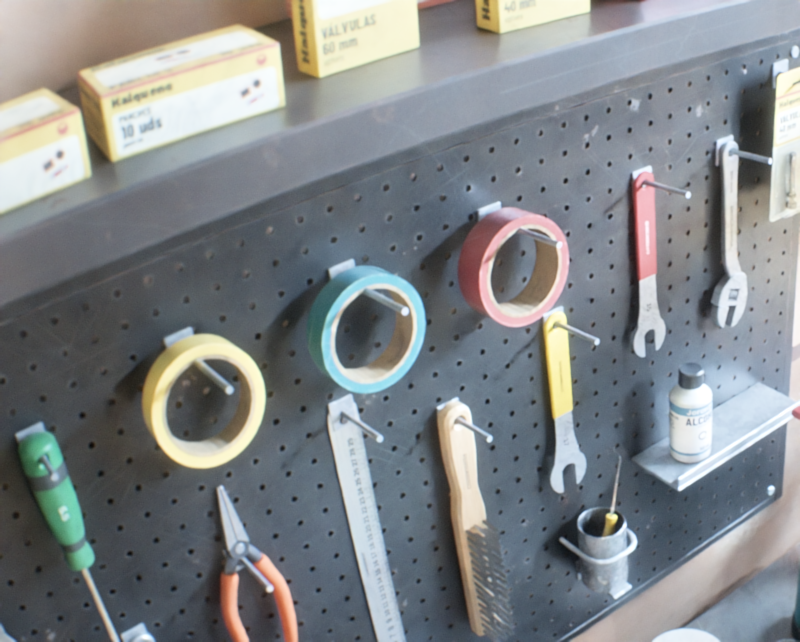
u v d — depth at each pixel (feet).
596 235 3.297
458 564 3.352
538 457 3.455
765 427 3.920
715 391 4.029
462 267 2.873
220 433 2.478
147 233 1.572
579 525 3.653
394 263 2.786
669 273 3.606
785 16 2.517
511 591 3.585
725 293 3.769
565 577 3.772
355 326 2.761
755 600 4.585
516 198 3.015
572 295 3.313
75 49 1.998
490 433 3.261
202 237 2.342
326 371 2.600
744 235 3.826
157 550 2.505
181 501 2.521
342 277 2.605
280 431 2.690
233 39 1.782
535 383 3.329
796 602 4.316
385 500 3.039
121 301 2.232
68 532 2.179
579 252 3.270
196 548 2.597
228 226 2.385
